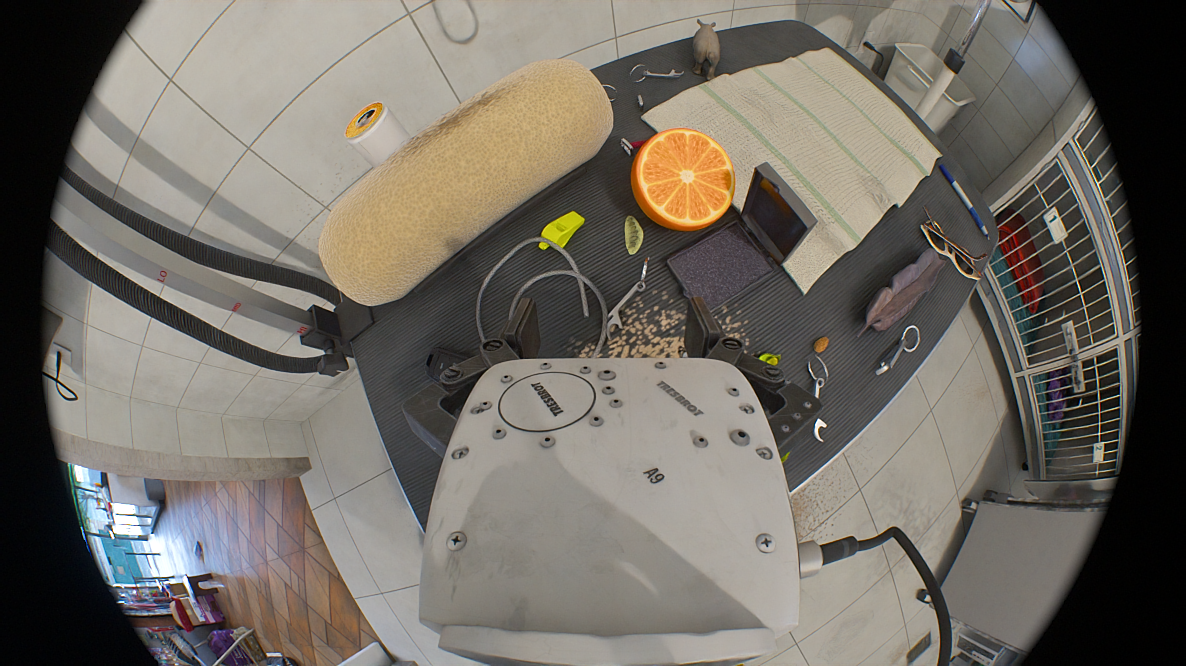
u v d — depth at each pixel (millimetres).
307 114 314
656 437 86
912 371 268
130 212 117
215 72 148
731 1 457
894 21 559
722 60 409
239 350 374
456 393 136
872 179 317
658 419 92
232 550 922
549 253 357
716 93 382
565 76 265
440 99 439
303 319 312
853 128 346
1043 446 368
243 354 384
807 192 330
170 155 163
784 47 409
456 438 91
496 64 433
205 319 412
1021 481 498
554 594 50
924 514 649
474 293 357
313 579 857
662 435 87
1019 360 558
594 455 81
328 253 258
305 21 197
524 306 176
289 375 767
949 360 762
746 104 371
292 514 943
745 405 100
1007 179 480
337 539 898
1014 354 556
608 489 72
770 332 305
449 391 135
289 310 293
